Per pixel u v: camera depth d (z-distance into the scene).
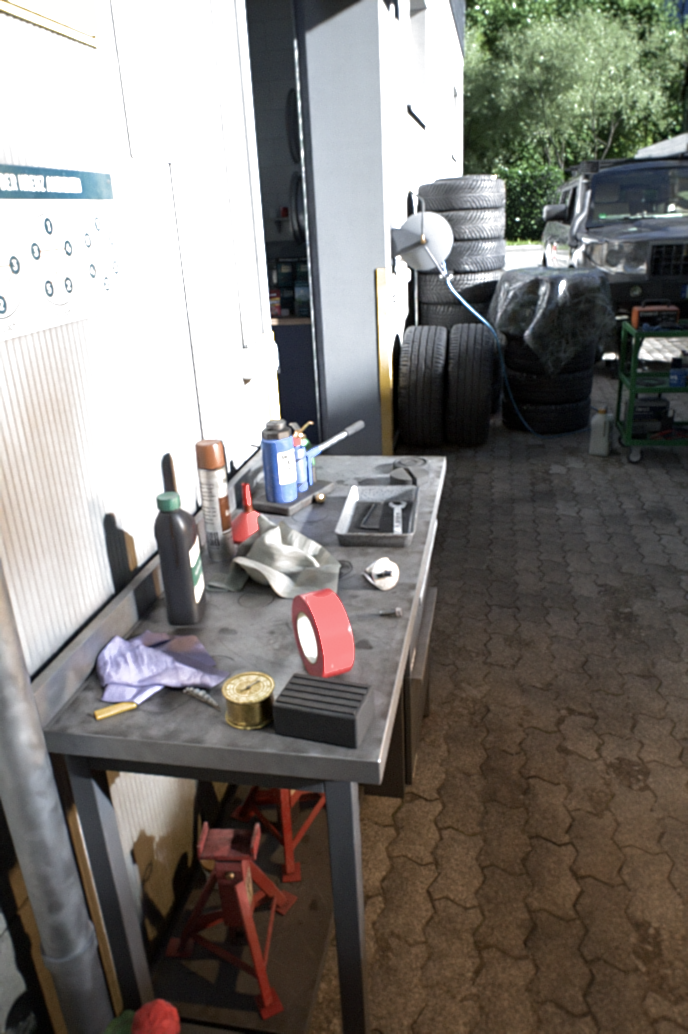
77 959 1.091
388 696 1.094
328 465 2.124
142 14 1.370
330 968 1.620
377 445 4.873
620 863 1.835
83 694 1.139
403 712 1.829
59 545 1.166
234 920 1.418
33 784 0.979
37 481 1.107
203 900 1.420
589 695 2.471
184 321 1.617
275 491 1.790
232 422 1.928
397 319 5.088
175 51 1.514
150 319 1.453
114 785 1.358
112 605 1.275
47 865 1.025
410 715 1.812
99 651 1.214
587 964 1.596
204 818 1.803
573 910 1.718
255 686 1.058
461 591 3.196
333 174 4.316
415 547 1.574
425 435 4.925
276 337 4.796
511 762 2.193
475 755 2.230
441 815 2.016
